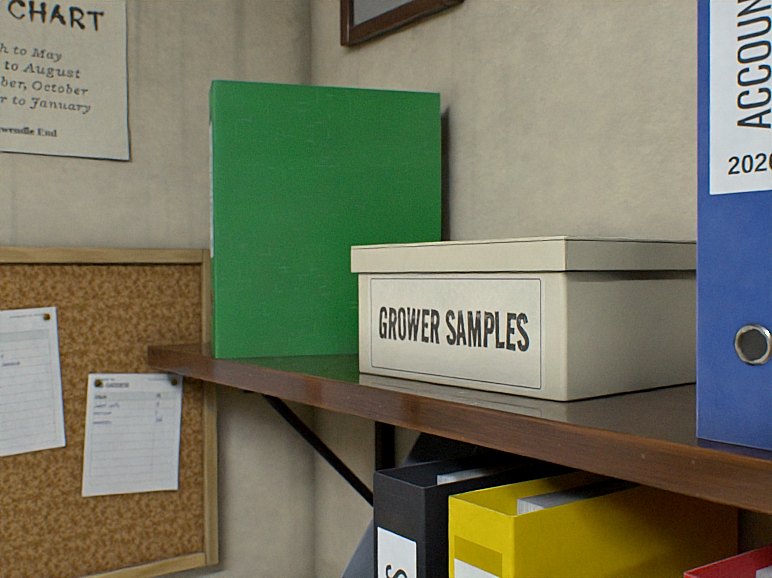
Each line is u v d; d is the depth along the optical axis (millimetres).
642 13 829
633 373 675
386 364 787
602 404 615
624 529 651
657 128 817
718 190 472
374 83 1200
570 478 706
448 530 676
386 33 1175
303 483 1341
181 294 1210
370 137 1016
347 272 1010
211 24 1244
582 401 629
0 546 1078
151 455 1187
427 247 733
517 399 641
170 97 1210
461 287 707
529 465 790
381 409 707
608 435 514
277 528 1315
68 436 1124
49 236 1119
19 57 1094
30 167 1105
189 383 1219
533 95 950
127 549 1171
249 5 1278
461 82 1049
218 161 964
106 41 1156
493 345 679
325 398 779
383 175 1021
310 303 998
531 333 648
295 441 1332
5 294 1078
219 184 965
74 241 1137
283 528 1321
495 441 595
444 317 724
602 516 635
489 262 676
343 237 1008
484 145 1017
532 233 954
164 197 1207
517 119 971
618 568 647
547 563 601
